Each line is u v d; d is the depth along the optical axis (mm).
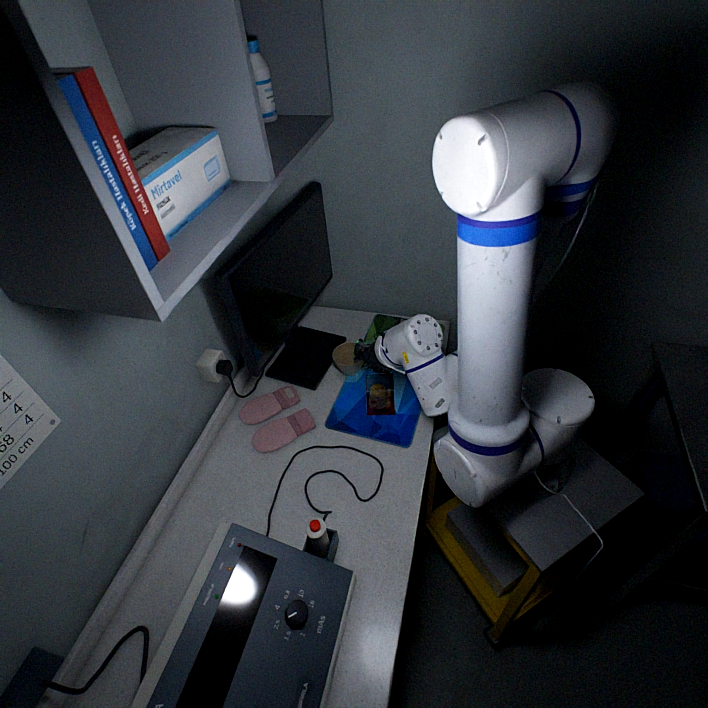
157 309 556
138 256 512
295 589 828
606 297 1275
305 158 1225
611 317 1317
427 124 1079
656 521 1353
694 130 944
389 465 1087
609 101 555
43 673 735
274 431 1166
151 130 810
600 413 1609
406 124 1092
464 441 825
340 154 1190
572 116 530
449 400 981
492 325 662
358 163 1194
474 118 500
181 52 699
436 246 1308
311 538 844
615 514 1019
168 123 791
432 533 1548
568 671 1399
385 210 1270
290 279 1164
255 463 1123
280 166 868
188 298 1036
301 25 963
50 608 769
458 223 618
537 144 513
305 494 1044
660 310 1258
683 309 1237
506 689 1379
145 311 561
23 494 690
